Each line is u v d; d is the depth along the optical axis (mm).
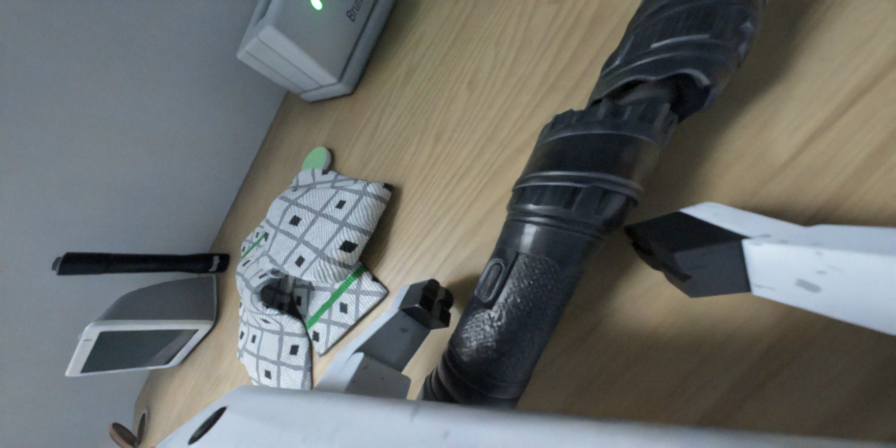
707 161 58
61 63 181
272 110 291
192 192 282
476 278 86
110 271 193
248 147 295
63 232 229
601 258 66
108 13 183
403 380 59
